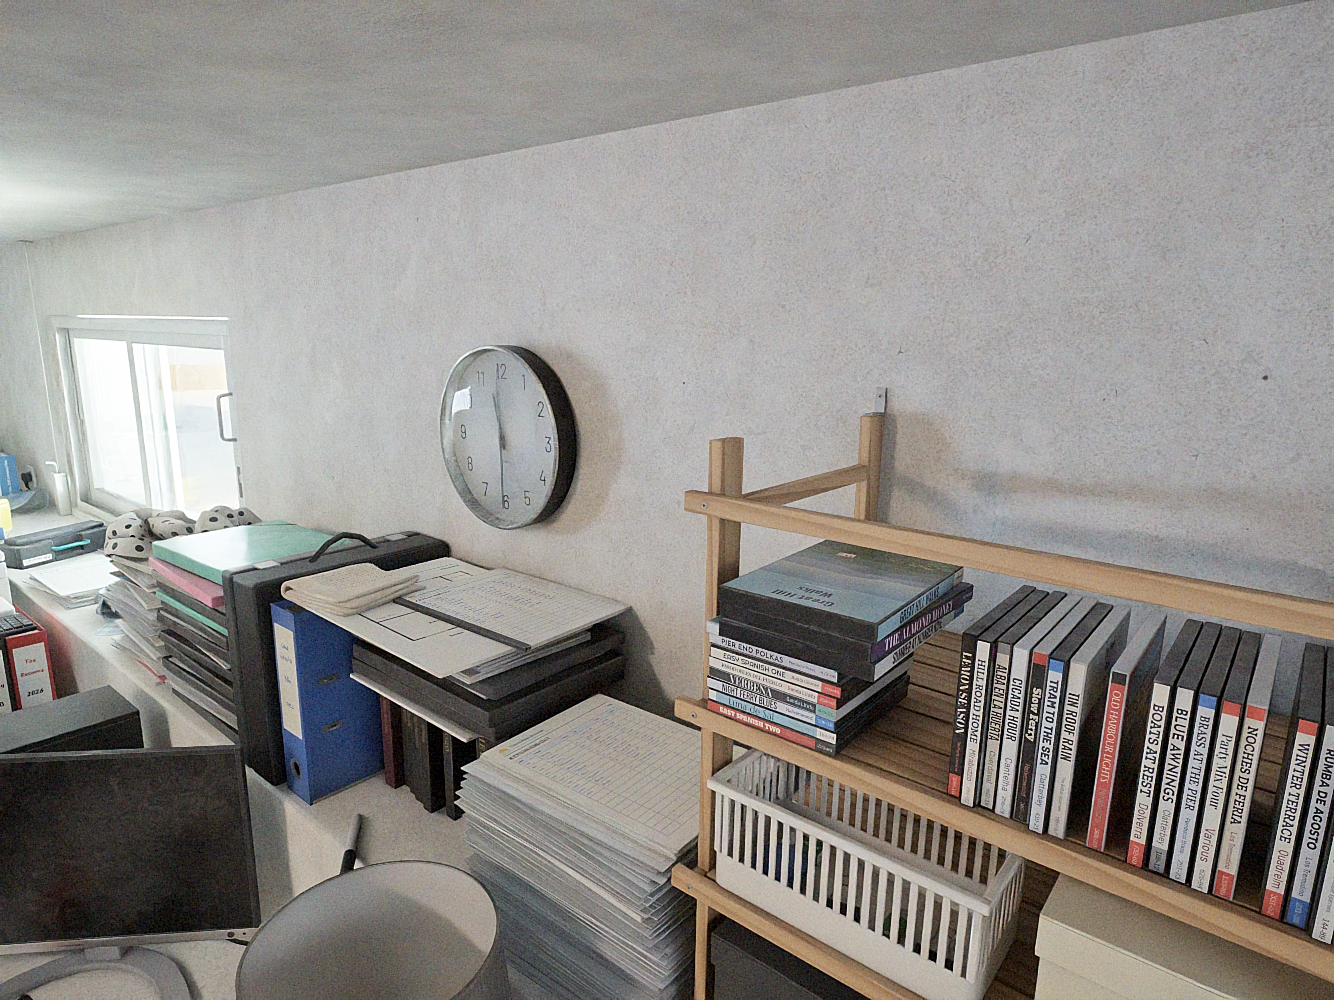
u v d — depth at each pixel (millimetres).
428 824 1216
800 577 662
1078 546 804
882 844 748
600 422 1203
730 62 805
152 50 801
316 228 1632
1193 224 704
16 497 3237
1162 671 494
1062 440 798
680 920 829
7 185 1652
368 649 1198
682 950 824
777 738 655
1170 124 703
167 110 1031
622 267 1129
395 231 1460
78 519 3004
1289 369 677
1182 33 688
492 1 663
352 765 1305
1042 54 758
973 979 585
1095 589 491
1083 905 562
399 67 840
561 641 1141
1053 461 807
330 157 1309
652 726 1042
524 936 932
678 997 825
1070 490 801
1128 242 737
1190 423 728
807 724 637
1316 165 646
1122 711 496
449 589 1272
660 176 1063
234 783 1217
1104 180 741
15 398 3356
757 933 701
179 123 1099
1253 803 575
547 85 893
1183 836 484
